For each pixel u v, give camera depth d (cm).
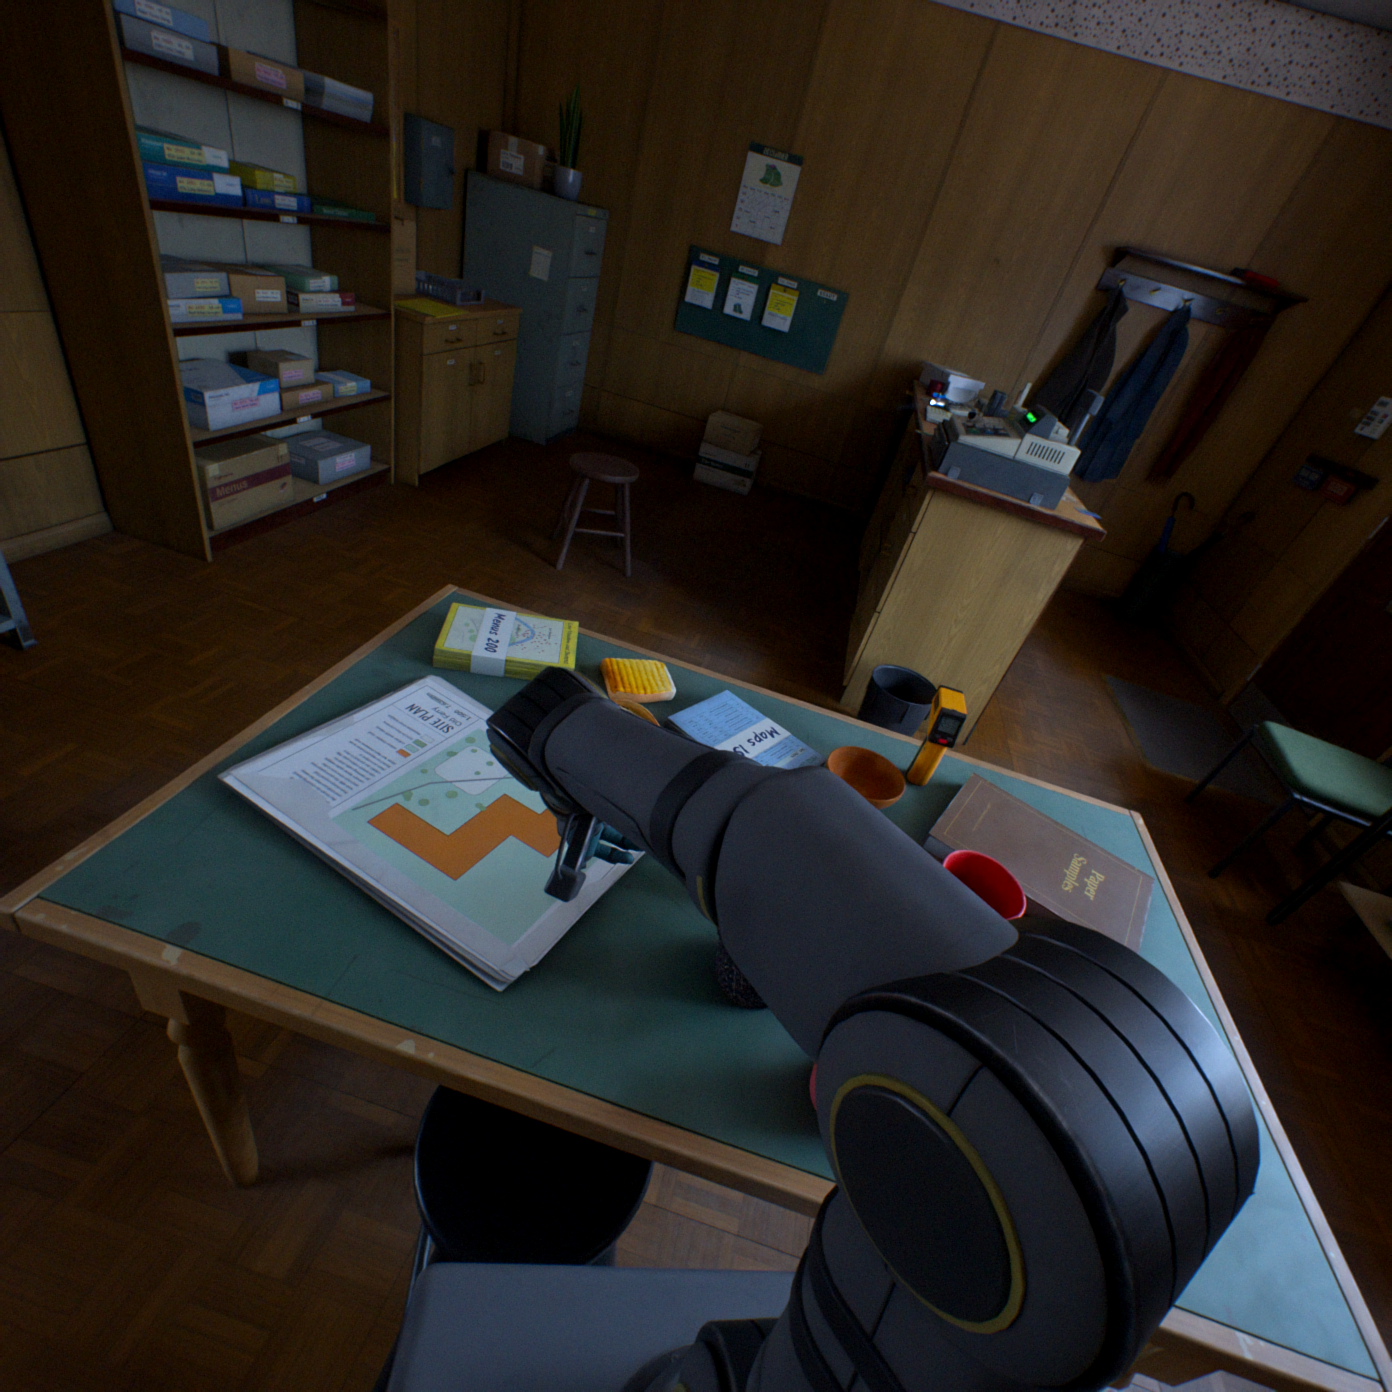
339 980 64.9
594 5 359.9
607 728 33.8
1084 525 215.8
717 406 451.2
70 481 227.7
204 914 66.7
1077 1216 13.7
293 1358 96.1
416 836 79.0
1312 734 301.1
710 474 448.0
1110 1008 17.0
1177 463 406.6
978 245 378.2
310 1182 111.7
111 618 208.3
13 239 192.8
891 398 427.2
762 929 22.4
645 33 361.2
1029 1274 14.2
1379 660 282.9
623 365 449.8
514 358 385.6
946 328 401.7
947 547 231.5
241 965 63.7
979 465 218.0
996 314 393.0
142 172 182.1
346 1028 61.6
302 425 313.8
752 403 445.7
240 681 200.3
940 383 362.0
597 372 455.4
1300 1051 186.0
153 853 70.5
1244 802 288.7
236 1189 108.9
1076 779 270.4
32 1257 98.0
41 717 172.7
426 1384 40.5
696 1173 61.3
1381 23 303.8
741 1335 31.1
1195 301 369.6
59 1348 92.0
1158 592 426.6
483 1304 43.8
